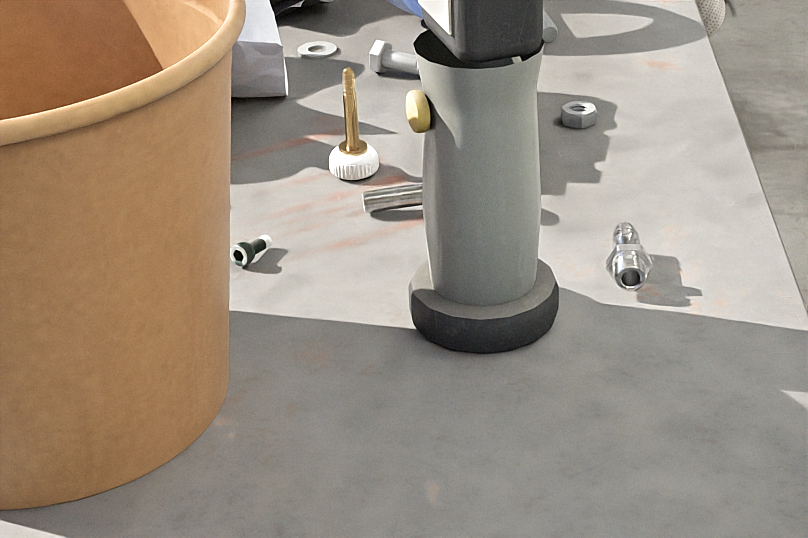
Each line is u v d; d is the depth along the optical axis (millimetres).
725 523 506
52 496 527
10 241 464
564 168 730
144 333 509
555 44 861
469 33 532
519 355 596
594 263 654
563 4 913
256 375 592
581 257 658
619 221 684
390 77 831
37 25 598
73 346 494
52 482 524
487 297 593
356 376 589
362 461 543
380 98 808
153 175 481
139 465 538
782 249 657
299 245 678
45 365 494
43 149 451
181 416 544
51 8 595
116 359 507
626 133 760
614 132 761
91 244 477
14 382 495
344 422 564
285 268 661
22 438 510
